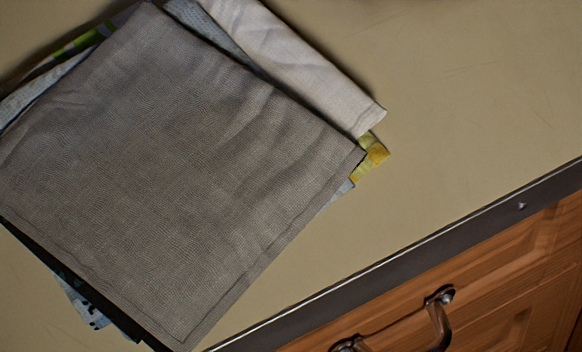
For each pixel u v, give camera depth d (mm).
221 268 660
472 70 731
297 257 671
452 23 750
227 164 683
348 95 702
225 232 665
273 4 762
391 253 670
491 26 748
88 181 681
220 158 685
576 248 883
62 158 689
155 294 652
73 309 658
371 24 751
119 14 754
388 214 683
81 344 648
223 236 664
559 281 923
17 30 758
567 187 718
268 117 693
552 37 743
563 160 697
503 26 748
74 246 667
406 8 757
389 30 749
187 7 739
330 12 757
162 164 684
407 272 694
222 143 690
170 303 651
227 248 662
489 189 689
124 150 689
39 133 699
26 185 687
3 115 710
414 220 680
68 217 675
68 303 660
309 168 681
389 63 736
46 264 667
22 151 696
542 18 750
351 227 679
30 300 662
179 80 713
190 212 669
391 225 679
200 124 697
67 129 698
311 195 679
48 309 659
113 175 681
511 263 858
